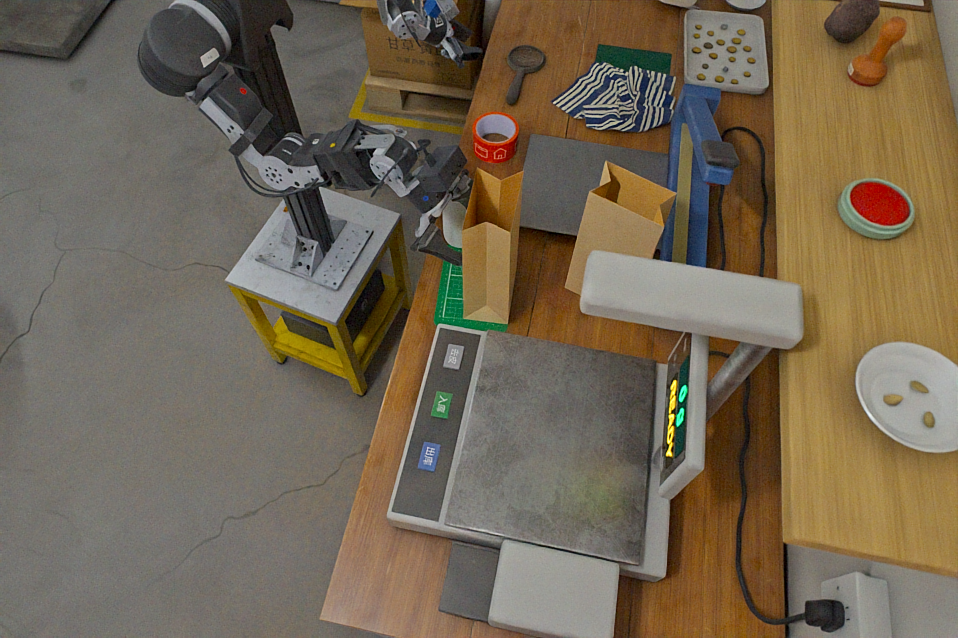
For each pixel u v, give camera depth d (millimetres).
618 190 1029
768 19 1552
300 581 1738
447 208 1150
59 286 2187
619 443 964
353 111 2580
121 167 2441
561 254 1224
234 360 2053
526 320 1155
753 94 1429
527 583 850
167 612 1701
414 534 978
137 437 1931
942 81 784
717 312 572
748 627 916
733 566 956
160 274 2209
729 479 1018
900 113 758
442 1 1169
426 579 947
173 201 2362
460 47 1253
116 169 2436
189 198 2369
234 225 2309
